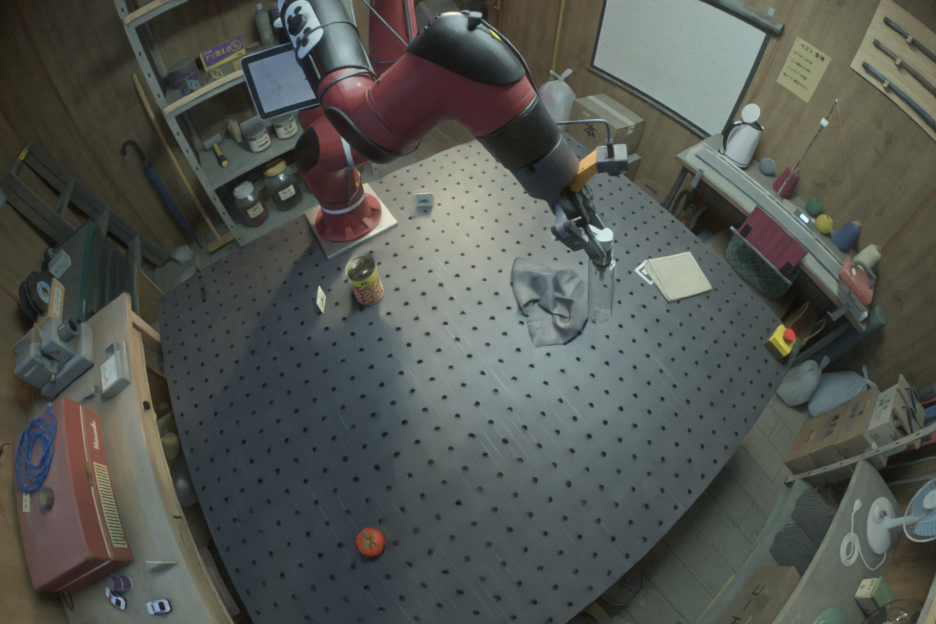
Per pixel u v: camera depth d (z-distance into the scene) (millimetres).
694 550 1148
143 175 1444
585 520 661
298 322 888
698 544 1160
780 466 1306
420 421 770
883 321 1016
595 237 465
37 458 404
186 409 740
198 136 1549
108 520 450
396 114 342
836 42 777
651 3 1356
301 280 957
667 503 672
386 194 1141
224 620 497
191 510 997
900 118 699
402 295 939
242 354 832
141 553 473
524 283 951
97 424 584
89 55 824
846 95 867
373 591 573
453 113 351
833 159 1063
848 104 880
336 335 873
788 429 1402
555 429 767
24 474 372
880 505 700
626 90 1827
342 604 551
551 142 371
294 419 755
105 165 1233
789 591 759
